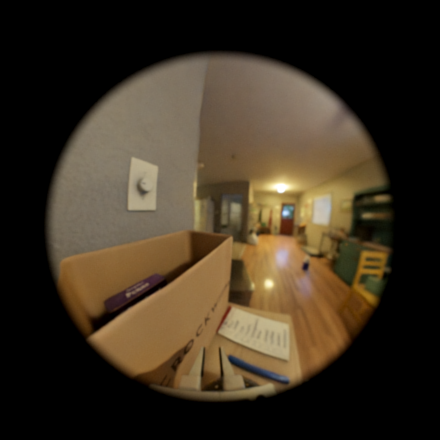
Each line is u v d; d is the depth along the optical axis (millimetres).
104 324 85
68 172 58
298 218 4799
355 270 912
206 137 1357
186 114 246
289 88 436
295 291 1225
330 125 639
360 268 566
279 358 119
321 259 2157
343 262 1224
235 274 1295
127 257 145
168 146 223
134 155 148
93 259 91
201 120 987
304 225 3892
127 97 86
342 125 552
